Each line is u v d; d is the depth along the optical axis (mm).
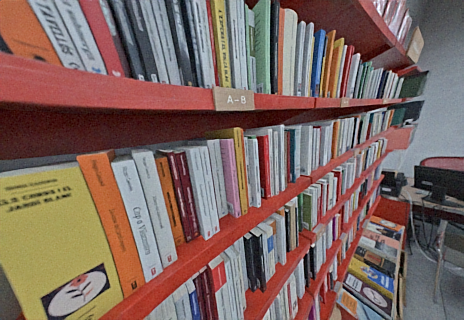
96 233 179
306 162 551
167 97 191
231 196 337
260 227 457
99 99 153
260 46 336
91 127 319
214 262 325
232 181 319
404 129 2285
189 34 232
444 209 1726
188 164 264
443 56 2581
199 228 297
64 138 300
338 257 1058
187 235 281
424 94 2718
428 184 1827
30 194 148
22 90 129
